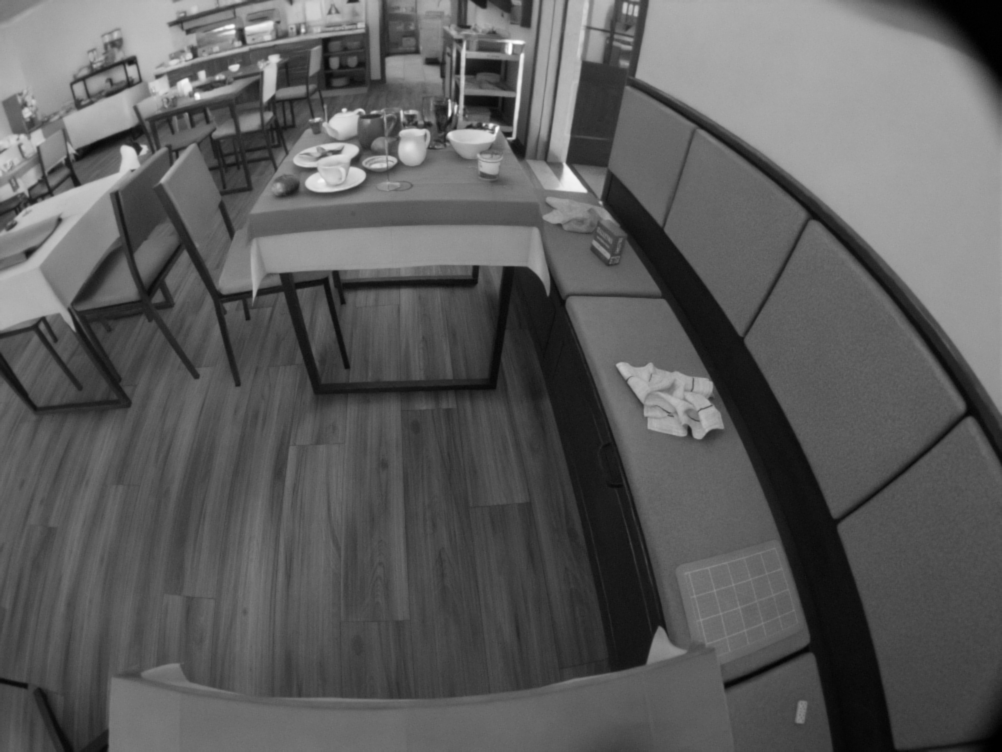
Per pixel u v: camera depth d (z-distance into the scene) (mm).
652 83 1221
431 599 1148
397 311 1856
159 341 1744
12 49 2688
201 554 1180
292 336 1757
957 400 365
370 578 1178
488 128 1225
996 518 273
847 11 379
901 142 406
